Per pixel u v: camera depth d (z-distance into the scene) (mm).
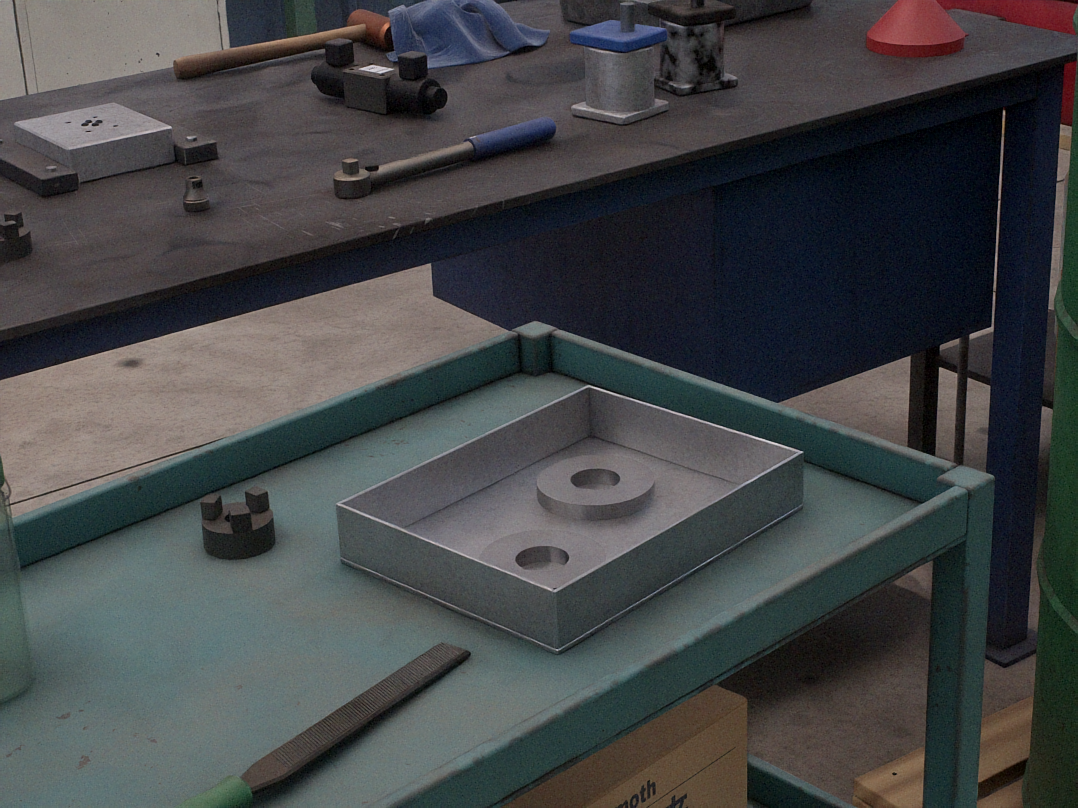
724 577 1325
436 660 1228
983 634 1416
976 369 3212
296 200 1986
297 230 1898
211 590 1337
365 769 1133
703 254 2296
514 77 2411
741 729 1531
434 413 1596
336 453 1533
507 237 2030
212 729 1178
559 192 2001
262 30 5088
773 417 1493
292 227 1907
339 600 1317
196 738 1170
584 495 1411
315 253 1849
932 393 3293
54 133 2104
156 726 1183
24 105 2380
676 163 2083
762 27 2604
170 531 1421
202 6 4179
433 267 2791
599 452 1505
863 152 2378
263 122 2265
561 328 2572
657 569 1297
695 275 2318
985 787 2263
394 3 5299
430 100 2231
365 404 1557
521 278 2617
